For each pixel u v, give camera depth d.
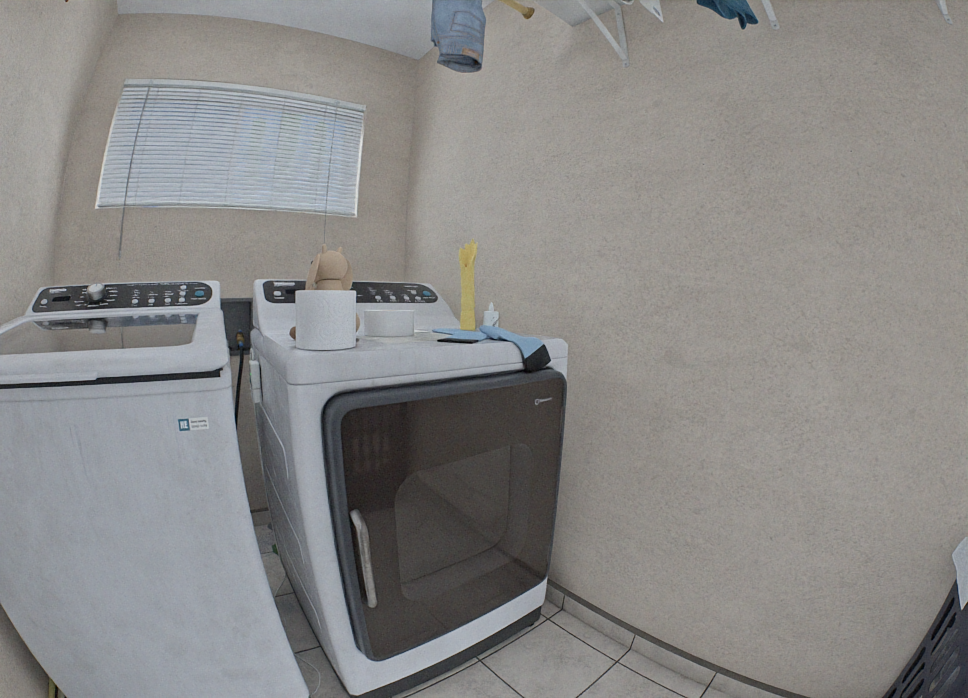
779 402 0.681
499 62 1.323
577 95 1.057
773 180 0.656
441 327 1.249
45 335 0.550
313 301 0.637
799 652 0.526
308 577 0.693
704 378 0.828
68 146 0.799
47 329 0.557
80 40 0.558
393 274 1.910
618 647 0.935
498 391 0.801
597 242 1.056
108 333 0.705
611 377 1.041
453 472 1.377
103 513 0.377
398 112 1.812
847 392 0.555
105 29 0.716
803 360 0.638
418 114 1.824
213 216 1.331
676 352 0.886
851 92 0.454
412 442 0.681
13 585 0.198
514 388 0.829
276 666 0.562
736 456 0.758
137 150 1.058
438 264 1.699
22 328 0.475
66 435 0.343
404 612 0.693
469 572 0.834
